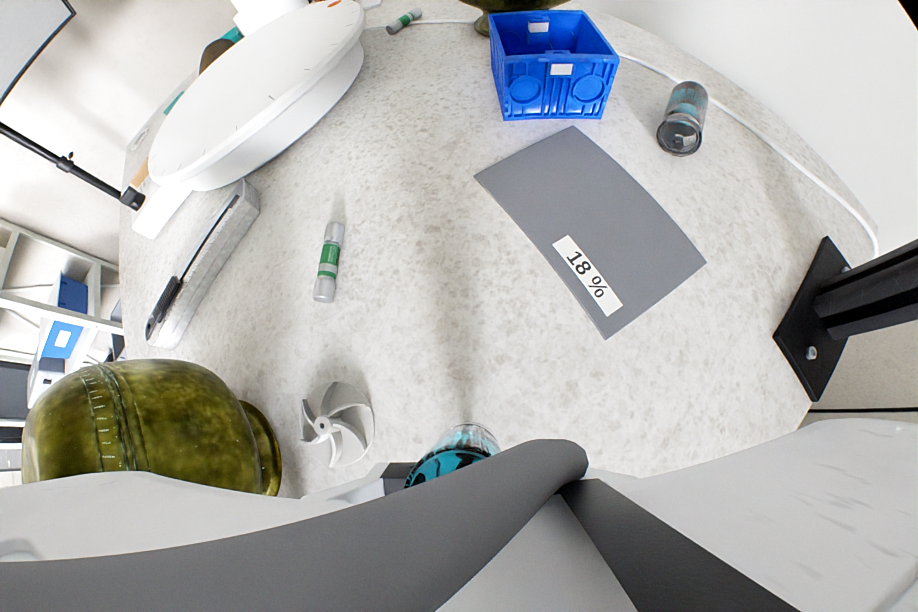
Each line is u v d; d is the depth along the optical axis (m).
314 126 0.218
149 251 0.262
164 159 0.201
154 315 0.190
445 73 0.193
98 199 0.761
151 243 0.264
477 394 0.141
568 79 0.129
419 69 0.202
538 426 0.130
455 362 0.147
